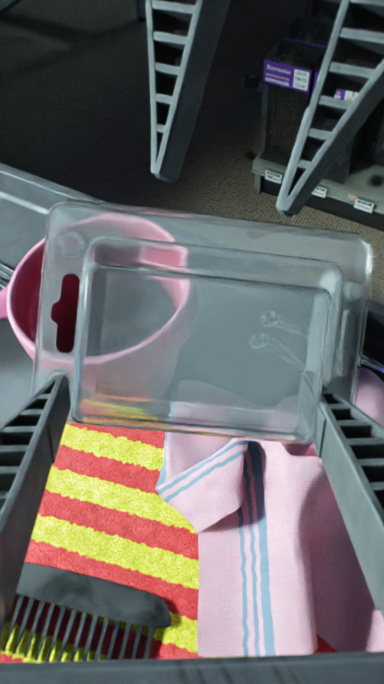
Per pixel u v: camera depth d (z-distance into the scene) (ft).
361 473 0.478
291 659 0.297
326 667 0.290
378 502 0.442
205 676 0.286
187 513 1.310
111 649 1.199
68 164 6.439
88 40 7.988
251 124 6.612
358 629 1.180
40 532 1.364
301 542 1.144
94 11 8.466
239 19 8.016
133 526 1.357
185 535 1.336
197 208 5.875
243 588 1.247
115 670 0.289
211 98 6.966
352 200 5.233
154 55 0.636
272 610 1.172
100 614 1.237
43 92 7.317
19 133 6.847
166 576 1.287
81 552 1.331
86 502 1.399
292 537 1.146
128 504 1.388
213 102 6.915
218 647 1.194
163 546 1.325
